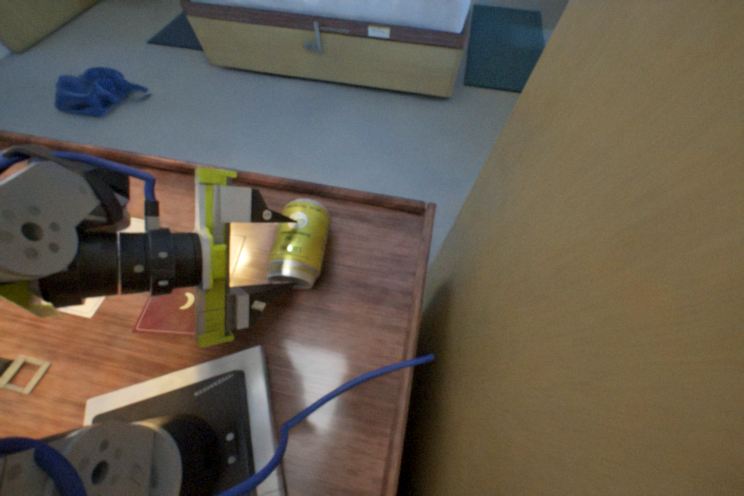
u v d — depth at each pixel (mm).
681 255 106
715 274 94
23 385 315
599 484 121
